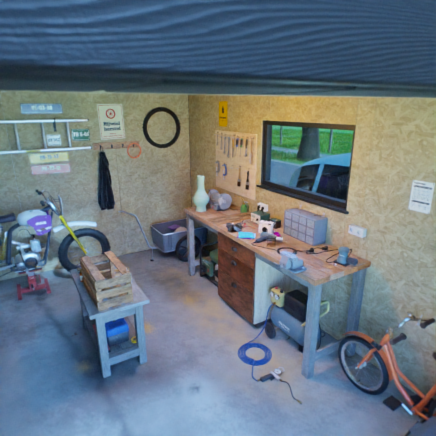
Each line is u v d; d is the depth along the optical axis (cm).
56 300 396.3
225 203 410.7
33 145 421.1
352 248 295.0
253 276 324.6
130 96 464.0
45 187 439.8
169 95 490.7
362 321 298.3
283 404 256.9
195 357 305.5
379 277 276.7
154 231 497.0
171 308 379.9
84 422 242.7
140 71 14.8
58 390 270.3
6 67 12.5
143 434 233.7
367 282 287.4
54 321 357.4
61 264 427.7
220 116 438.4
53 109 421.5
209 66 16.3
